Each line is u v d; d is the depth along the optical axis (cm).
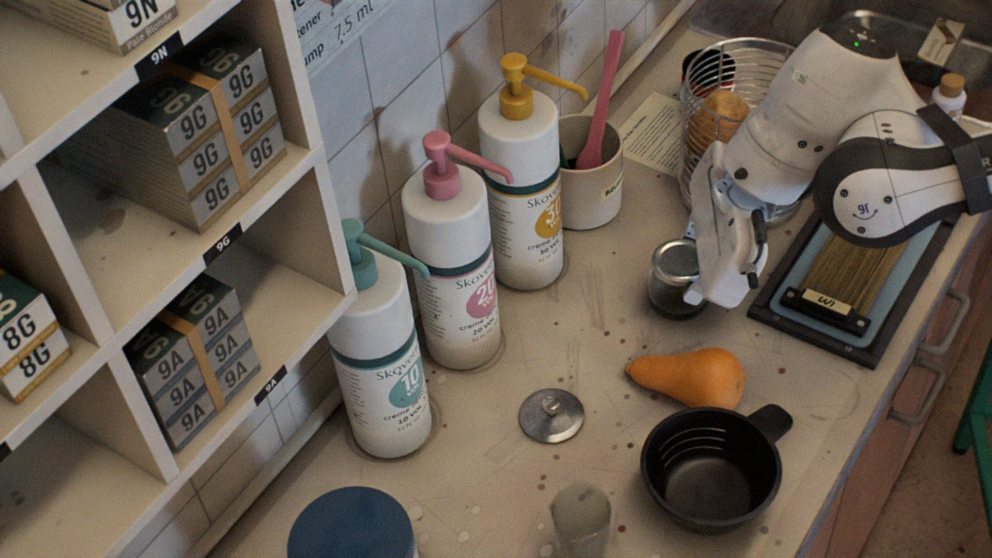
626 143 153.2
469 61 126.7
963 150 101.2
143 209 77.2
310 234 87.5
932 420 229.0
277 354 87.5
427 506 119.9
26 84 62.8
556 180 127.9
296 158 79.5
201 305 79.3
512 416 126.4
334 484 122.2
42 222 62.3
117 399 74.4
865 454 148.6
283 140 78.7
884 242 107.2
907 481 220.6
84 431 83.5
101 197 78.2
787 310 132.5
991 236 184.1
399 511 106.2
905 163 103.4
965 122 152.0
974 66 185.0
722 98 140.8
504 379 129.7
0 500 80.6
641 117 156.3
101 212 77.3
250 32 74.8
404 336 112.0
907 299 133.1
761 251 115.9
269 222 89.9
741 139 118.6
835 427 123.1
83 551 77.7
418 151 124.9
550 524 117.7
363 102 113.0
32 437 83.9
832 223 108.2
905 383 157.3
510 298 137.3
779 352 129.9
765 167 116.9
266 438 121.0
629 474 120.9
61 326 71.0
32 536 78.6
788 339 131.0
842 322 129.8
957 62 185.8
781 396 126.1
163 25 65.3
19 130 60.3
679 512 110.5
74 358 69.3
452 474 122.2
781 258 138.8
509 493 120.3
